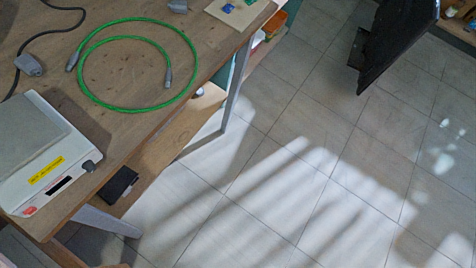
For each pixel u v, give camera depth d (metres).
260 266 1.069
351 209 1.253
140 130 0.448
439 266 1.203
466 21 1.976
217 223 1.115
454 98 1.740
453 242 1.270
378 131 1.498
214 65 0.541
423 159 1.465
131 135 0.441
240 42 0.584
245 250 1.086
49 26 0.511
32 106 0.364
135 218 1.066
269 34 1.502
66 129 0.375
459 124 1.639
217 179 1.201
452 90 1.772
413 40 1.139
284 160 1.307
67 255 0.637
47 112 0.382
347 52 1.756
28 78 0.454
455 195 1.395
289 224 1.167
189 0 0.616
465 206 1.375
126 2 0.577
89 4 0.555
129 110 0.453
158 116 0.466
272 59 1.604
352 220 1.228
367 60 1.532
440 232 1.282
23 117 0.355
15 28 0.495
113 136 0.435
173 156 0.903
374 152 1.426
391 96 1.644
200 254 1.049
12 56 0.468
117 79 0.485
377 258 1.169
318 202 1.239
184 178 1.176
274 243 1.119
